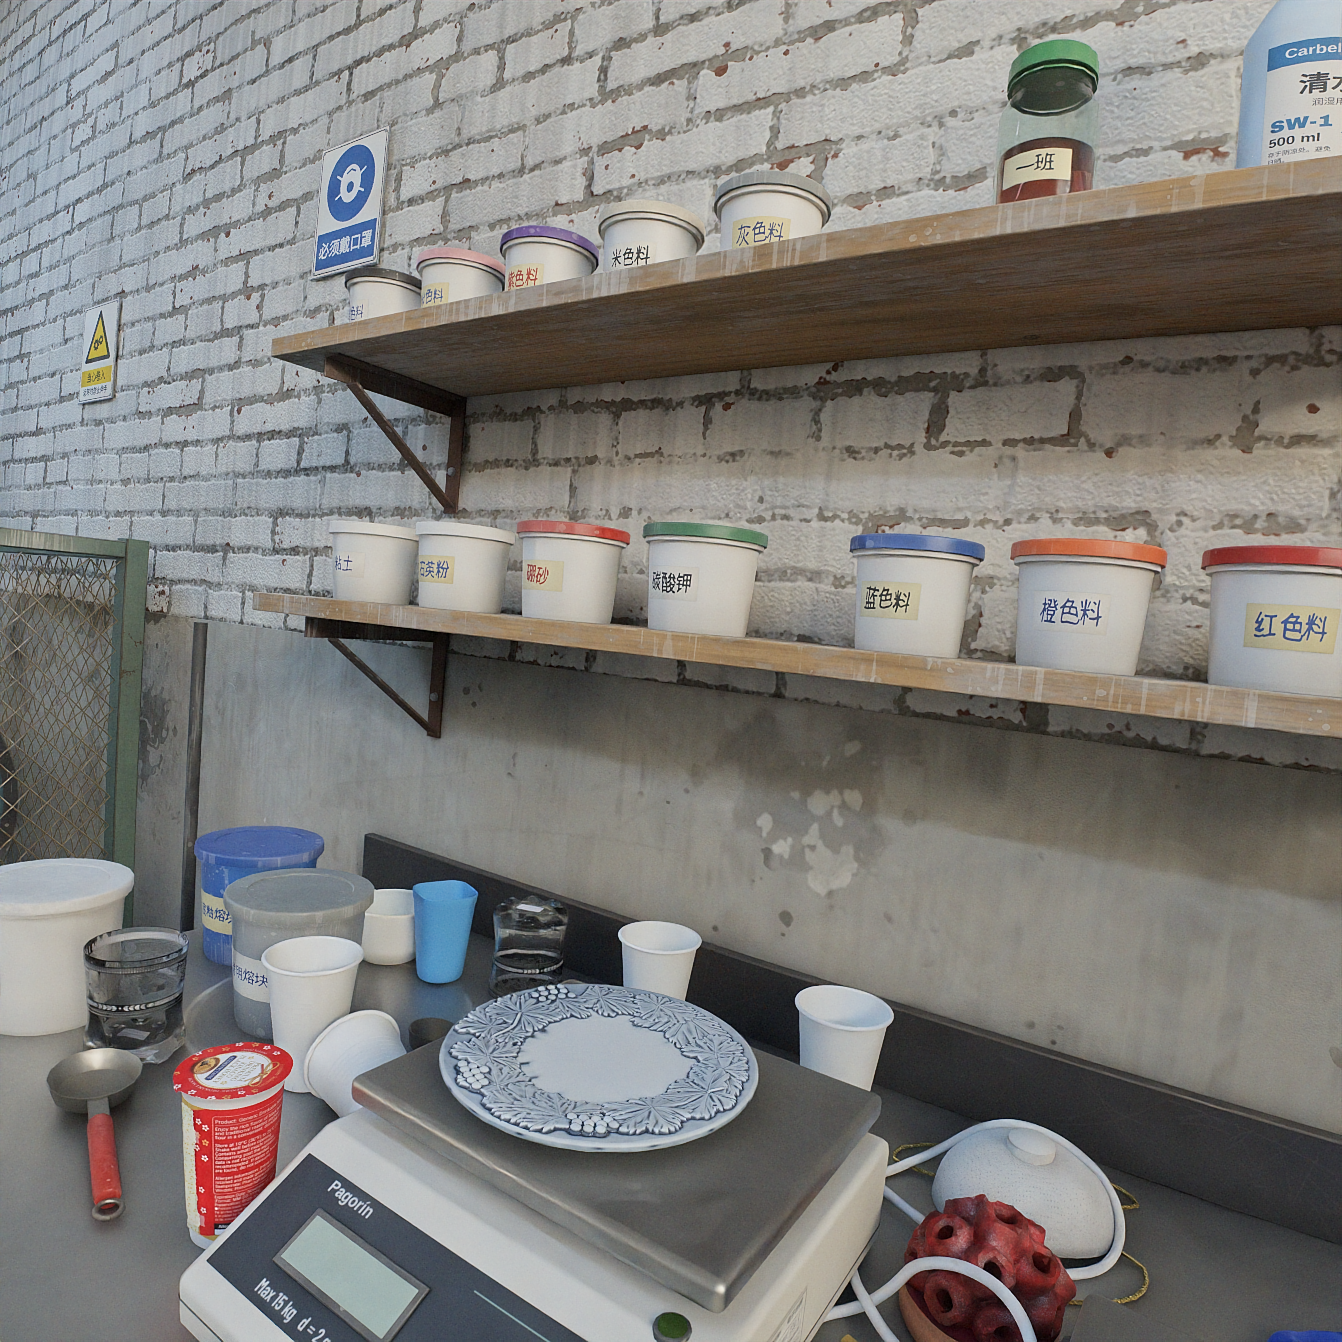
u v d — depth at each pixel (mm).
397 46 1206
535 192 1058
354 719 1244
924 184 792
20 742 1753
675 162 944
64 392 1811
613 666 992
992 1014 757
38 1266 479
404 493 1190
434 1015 854
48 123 1896
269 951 708
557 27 1039
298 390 1329
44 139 1906
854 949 829
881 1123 731
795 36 862
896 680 582
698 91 927
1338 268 528
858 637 668
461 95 1132
